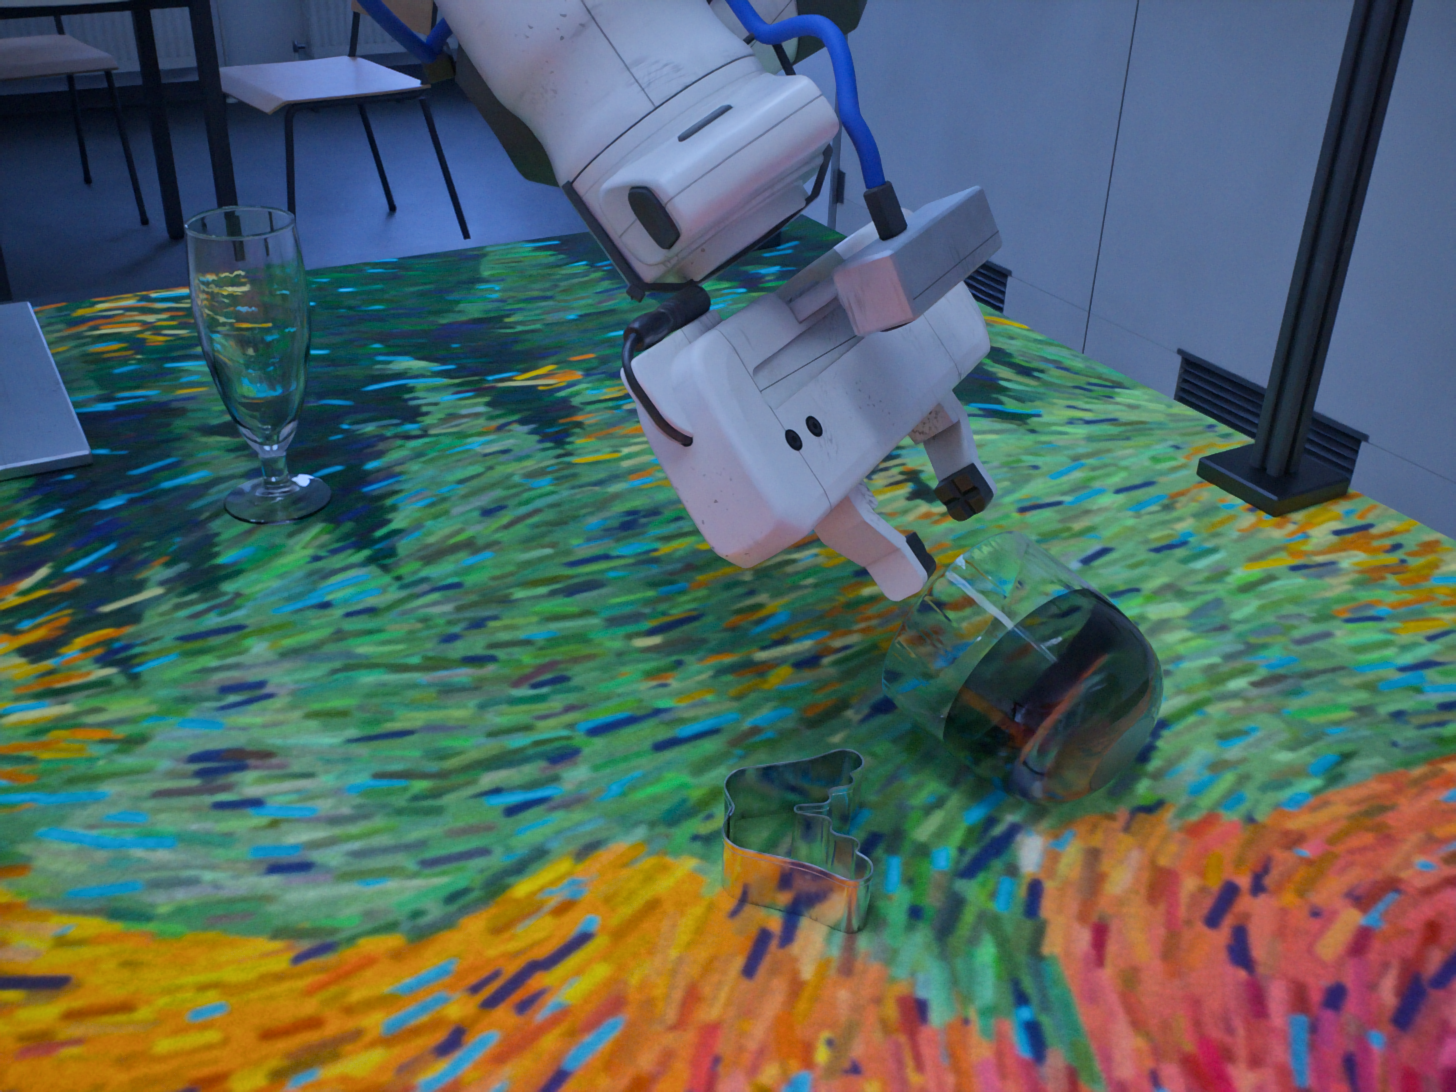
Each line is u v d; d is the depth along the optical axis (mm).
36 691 625
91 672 638
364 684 636
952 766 597
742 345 490
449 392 917
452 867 536
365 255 1157
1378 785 594
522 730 610
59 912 510
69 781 573
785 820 564
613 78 502
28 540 738
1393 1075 464
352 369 945
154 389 908
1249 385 2649
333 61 3868
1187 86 2625
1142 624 698
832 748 606
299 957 495
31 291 3536
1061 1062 465
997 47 3044
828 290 524
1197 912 526
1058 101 2921
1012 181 3095
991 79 3082
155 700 621
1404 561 760
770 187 507
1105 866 547
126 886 522
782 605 704
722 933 510
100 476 802
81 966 488
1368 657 678
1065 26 2858
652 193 471
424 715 618
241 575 714
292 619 680
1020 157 3056
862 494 518
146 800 564
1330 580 740
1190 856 553
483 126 5120
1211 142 2605
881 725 621
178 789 570
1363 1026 481
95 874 527
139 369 935
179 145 4776
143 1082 448
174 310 1029
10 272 3651
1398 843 563
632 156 505
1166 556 757
